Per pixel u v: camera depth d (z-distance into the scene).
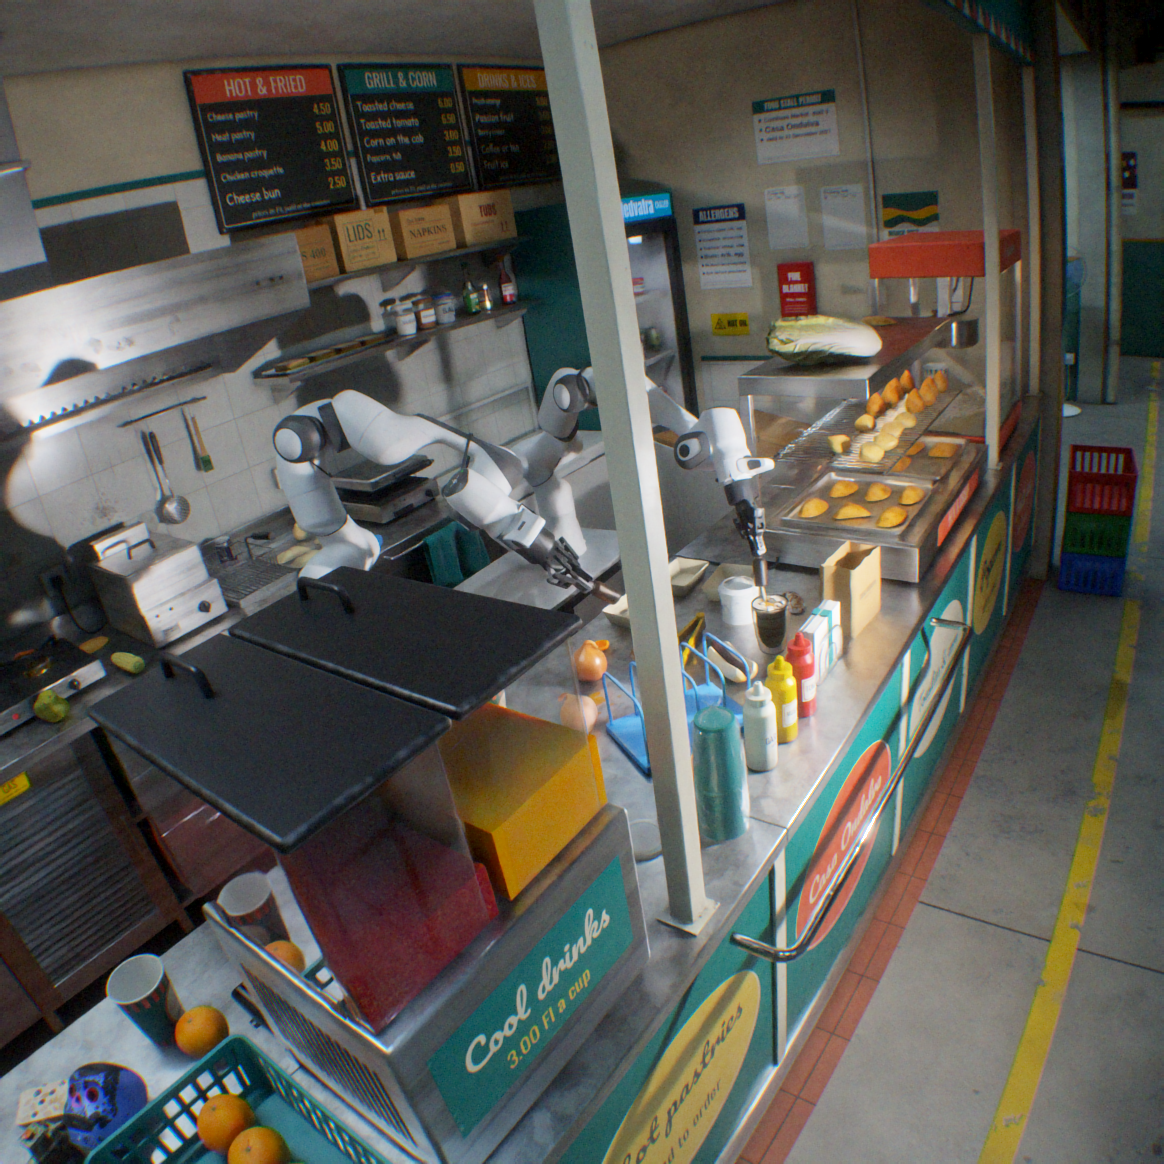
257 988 0.932
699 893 1.155
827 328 1.942
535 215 3.793
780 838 1.291
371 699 0.786
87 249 2.417
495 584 2.445
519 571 2.503
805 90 3.394
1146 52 5.864
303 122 2.945
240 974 0.959
